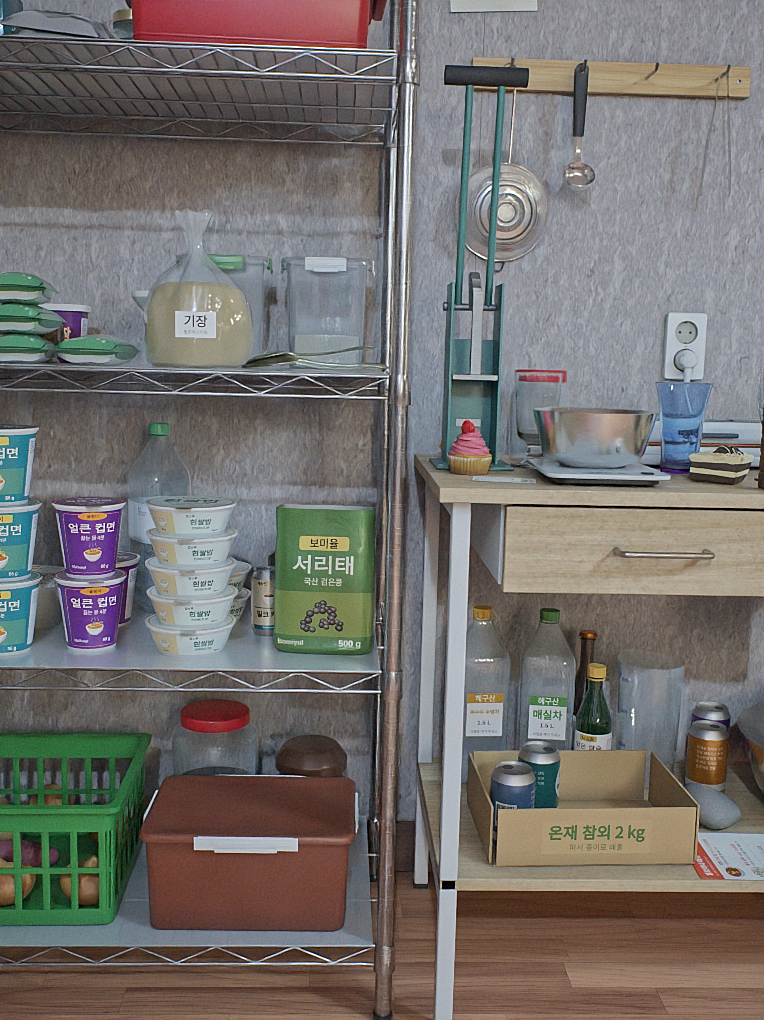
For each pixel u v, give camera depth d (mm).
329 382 1877
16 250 1824
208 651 1524
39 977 1645
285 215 1833
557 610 1813
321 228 1838
